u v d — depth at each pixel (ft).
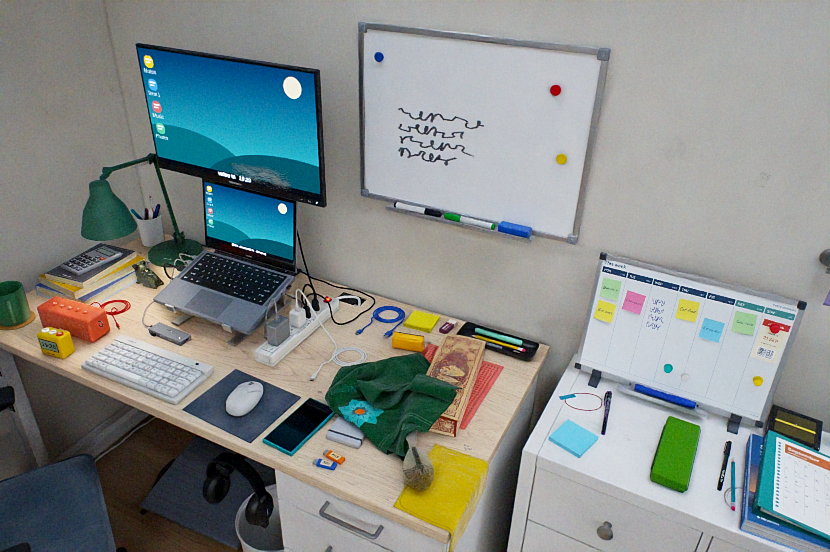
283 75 4.651
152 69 5.203
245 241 5.725
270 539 6.271
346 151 5.650
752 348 4.444
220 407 4.668
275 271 5.652
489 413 4.709
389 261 5.980
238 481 6.760
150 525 6.635
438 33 4.745
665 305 4.641
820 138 3.989
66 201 6.322
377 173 5.557
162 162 5.648
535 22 4.451
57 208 6.252
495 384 5.001
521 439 5.629
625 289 4.746
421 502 3.971
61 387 6.813
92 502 5.072
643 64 4.259
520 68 4.599
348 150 5.636
